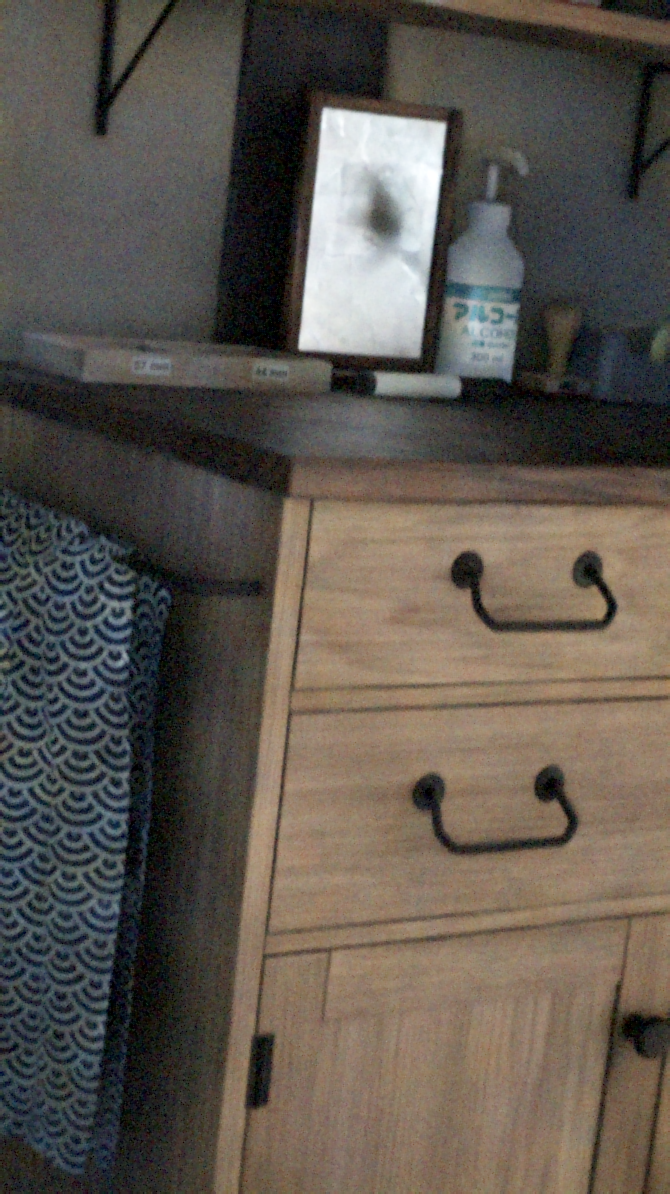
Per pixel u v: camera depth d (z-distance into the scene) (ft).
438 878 4.359
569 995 4.633
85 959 4.325
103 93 5.220
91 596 4.273
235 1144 4.229
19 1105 4.523
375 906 4.291
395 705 4.216
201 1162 4.260
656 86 6.108
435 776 4.295
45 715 4.434
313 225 5.403
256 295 5.559
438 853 4.346
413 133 5.478
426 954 4.385
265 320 5.588
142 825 4.292
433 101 5.736
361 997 4.321
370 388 5.260
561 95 5.946
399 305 5.561
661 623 4.529
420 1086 4.469
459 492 4.137
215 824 4.204
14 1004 4.493
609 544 4.412
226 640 4.163
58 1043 4.366
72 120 5.219
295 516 4.003
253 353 5.469
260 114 5.458
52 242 5.257
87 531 4.398
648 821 4.625
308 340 5.462
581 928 4.590
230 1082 4.191
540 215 5.992
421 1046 4.448
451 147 5.521
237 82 5.426
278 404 4.832
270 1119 4.265
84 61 5.203
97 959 4.314
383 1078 4.414
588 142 6.025
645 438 4.962
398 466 4.052
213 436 4.163
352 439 4.295
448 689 4.274
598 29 5.296
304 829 4.163
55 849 4.334
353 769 4.194
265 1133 4.265
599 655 4.458
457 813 4.350
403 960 4.358
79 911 4.325
